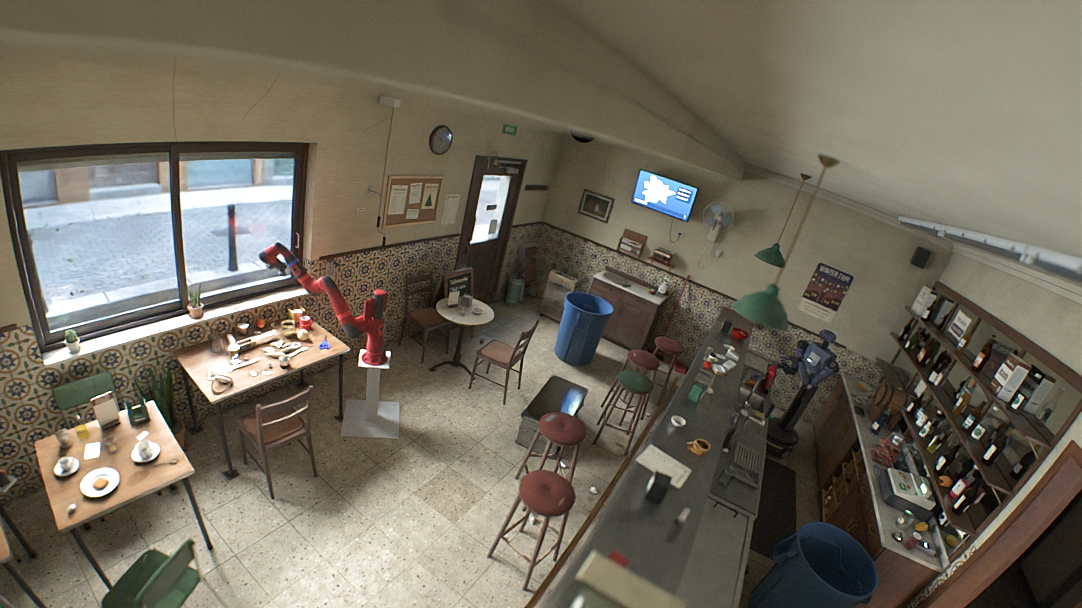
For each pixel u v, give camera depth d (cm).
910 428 326.7
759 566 308.9
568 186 629.7
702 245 559.4
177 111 201.4
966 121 54.8
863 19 39.8
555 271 615.3
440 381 432.6
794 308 521.7
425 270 473.5
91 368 205.0
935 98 52.5
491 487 326.1
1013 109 41.4
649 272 604.5
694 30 67.9
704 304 578.1
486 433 381.5
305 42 40.7
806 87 78.5
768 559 317.1
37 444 150.7
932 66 42.8
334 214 337.9
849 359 501.7
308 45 41.2
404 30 50.9
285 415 271.8
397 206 395.3
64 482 143.2
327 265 351.7
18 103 127.4
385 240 378.4
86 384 193.1
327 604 207.8
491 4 61.3
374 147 343.8
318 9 40.0
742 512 245.1
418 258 454.9
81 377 200.2
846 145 125.9
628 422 452.2
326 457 304.2
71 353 191.9
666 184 544.5
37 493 181.3
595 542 181.7
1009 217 112.3
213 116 221.7
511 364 415.2
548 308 624.4
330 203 329.9
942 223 247.2
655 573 172.7
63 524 127.6
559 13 76.6
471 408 407.6
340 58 45.3
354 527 259.5
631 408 477.9
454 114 407.5
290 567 219.5
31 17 18.9
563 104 92.9
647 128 146.0
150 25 27.1
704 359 390.0
